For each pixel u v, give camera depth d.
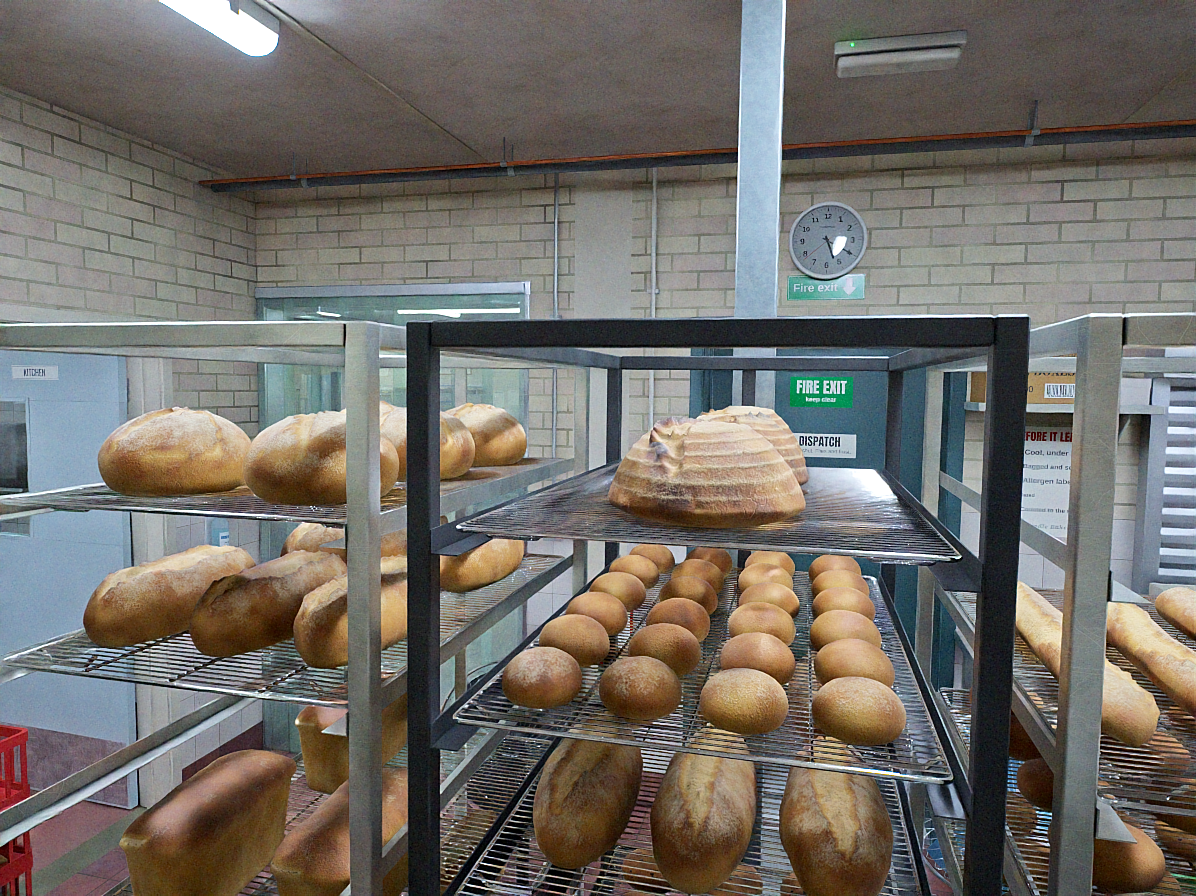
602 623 1.013
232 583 0.952
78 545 3.416
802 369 1.406
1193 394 2.899
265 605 0.953
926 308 3.126
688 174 3.322
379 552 0.778
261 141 3.196
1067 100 2.636
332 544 0.777
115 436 0.938
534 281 3.518
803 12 2.047
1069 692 0.616
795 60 2.345
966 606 1.198
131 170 3.137
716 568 1.251
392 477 0.936
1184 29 2.114
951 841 1.232
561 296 3.492
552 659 0.806
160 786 3.434
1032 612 1.014
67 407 3.385
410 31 2.186
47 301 2.806
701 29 2.151
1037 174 2.999
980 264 3.067
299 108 2.807
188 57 2.380
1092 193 2.958
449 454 1.124
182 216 3.399
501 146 3.221
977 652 0.638
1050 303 3.016
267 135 3.117
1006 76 2.443
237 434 0.999
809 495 1.034
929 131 2.967
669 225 3.355
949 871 1.174
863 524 0.816
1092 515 0.603
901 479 3.383
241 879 1.079
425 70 2.455
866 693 0.726
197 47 2.308
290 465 0.861
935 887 2.973
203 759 3.617
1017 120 2.836
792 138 3.071
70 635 1.014
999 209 3.039
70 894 2.868
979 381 2.937
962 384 3.098
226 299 3.672
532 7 2.039
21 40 2.276
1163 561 2.926
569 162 3.121
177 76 2.528
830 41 2.214
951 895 2.927
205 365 3.556
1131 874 0.803
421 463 0.739
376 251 3.700
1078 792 0.617
